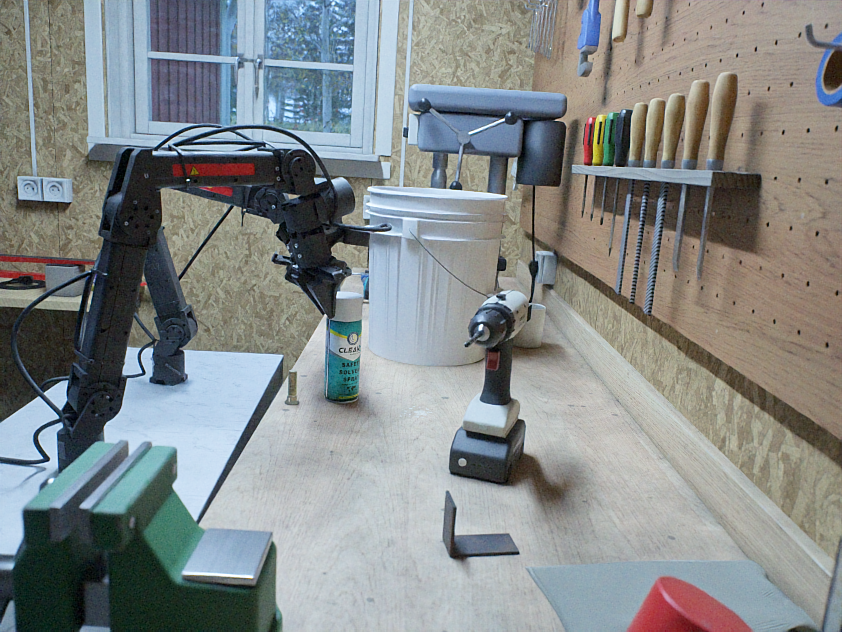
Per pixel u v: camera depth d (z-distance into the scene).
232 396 1.339
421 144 1.750
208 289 2.791
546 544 0.811
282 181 1.083
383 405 1.229
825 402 0.662
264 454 1.001
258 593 0.557
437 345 1.473
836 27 0.681
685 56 1.071
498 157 1.786
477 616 0.674
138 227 0.949
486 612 0.681
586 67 1.475
